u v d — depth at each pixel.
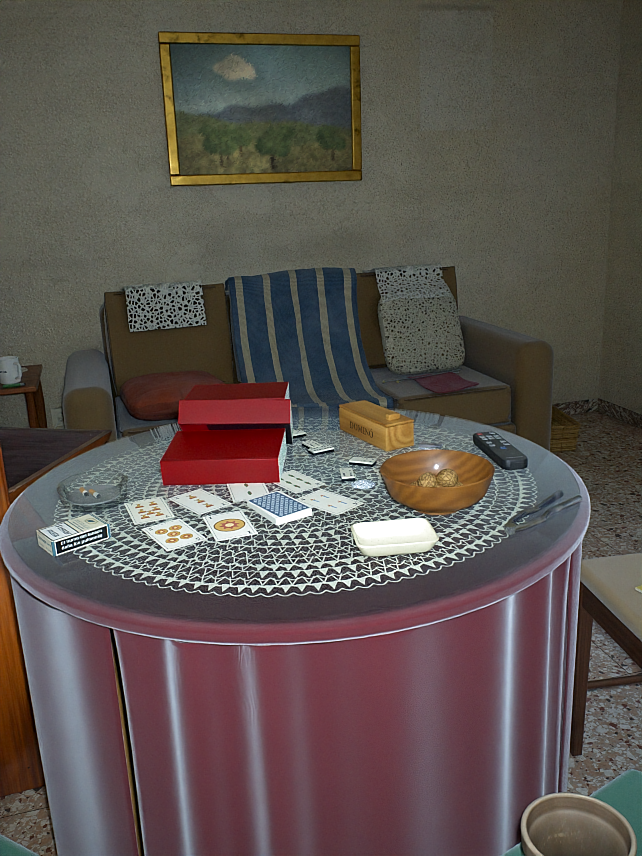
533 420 3.191
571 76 3.748
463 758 1.037
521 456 1.333
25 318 3.365
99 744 1.056
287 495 1.236
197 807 0.987
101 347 3.484
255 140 3.415
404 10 3.457
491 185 3.783
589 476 3.357
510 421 3.248
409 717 0.966
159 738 1.011
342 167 3.549
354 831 1.013
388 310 3.360
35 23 3.087
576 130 3.828
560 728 1.314
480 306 3.937
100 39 3.163
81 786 1.154
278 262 3.600
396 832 1.003
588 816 0.864
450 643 0.982
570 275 4.030
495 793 1.075
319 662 0.951
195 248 3.482
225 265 3.538
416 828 1.017
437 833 1.046
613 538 2.772
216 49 3.276
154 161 3.340
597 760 1.721
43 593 1.008
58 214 3.292
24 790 1.701
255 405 1.407
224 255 3.525
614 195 3.947
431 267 3.474
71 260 3.354
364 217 3.654
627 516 2.947
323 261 3.656
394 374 3.435
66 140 3.227
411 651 0.943
